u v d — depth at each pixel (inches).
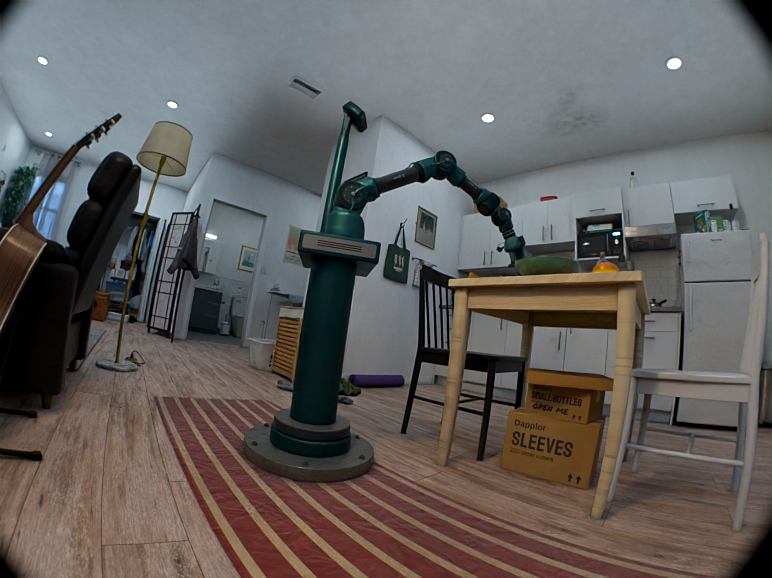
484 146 134.01
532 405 45.87
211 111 126.68
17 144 121.51
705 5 39.34
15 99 94.74
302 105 121.57
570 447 38.29
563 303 36.88
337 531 24.72
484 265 143.10
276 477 33.59
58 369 31.13
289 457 36.40
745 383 21.34
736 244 60.83
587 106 93.44
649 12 50.03
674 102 75.29
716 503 23.55
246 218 263.11
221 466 33.04
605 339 89.89
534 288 40.25
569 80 84.53
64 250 33.89
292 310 104.94
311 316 43.19
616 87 80.17
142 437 34.50
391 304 123.85
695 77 61.77
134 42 80.28
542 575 18.53
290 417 42.23
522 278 40.26
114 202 40.46
